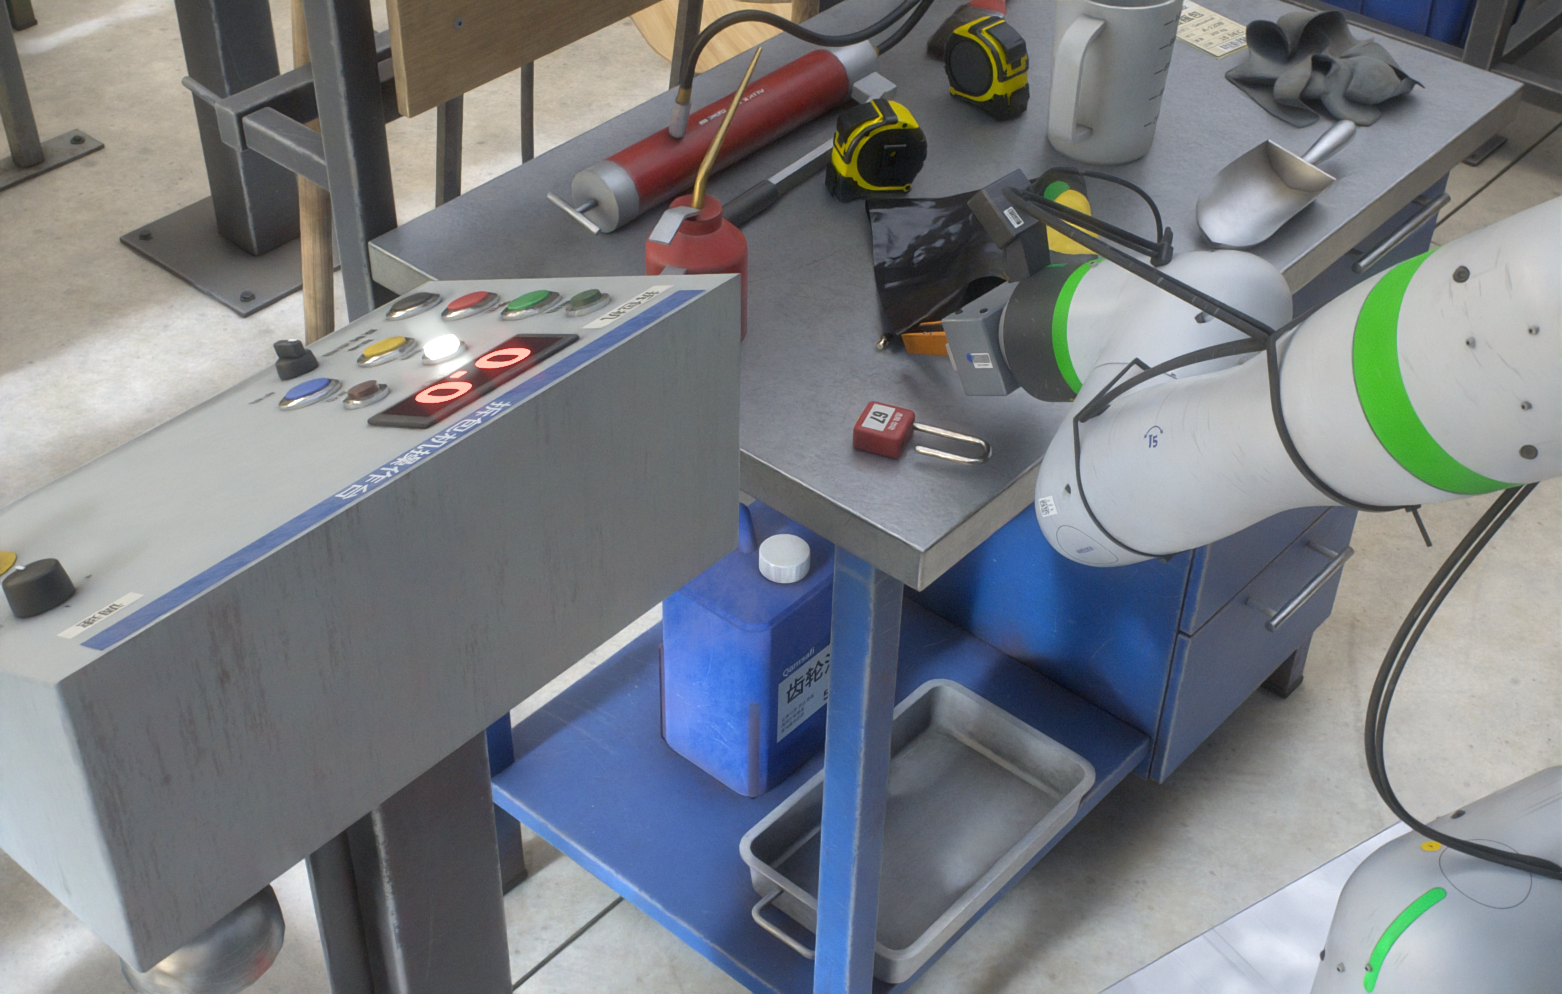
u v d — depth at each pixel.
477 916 1.471
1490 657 2.561
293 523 1.093
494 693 1.272
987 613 2.267
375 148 1.684
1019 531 2.165
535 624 1.272
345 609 1.125
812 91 1.847
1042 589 2.185
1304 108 1.900
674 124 1.737
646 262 1.566
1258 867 2.290
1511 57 3.511
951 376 1.581
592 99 3.644
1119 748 2.168
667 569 1.362
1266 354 1.094
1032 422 1.536
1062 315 1.388
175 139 3.509
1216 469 1.140
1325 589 2.363
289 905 2.228
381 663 1.171
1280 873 2.284
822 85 1.855
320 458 1.189
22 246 3.240
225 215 3.209
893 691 1.619
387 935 1.407
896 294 1.644
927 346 1.555
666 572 1.363
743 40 2.848
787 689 2.035
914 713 2.142
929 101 1.922
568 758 2.144
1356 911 1.125
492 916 1.486
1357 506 1.059
